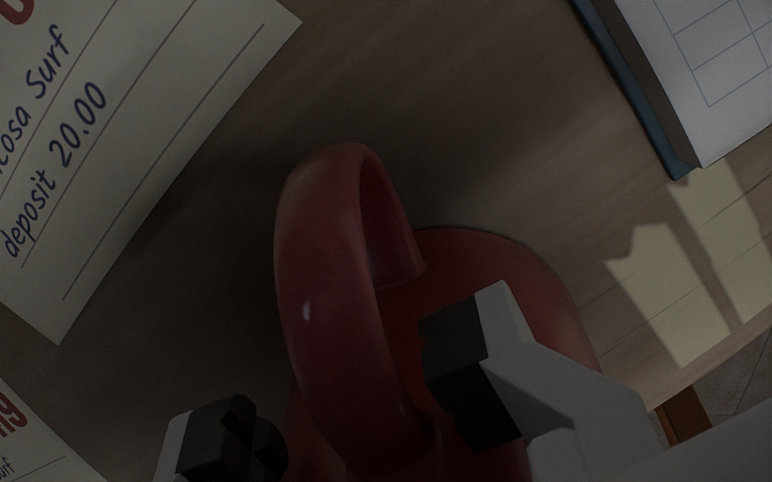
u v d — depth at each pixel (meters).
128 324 0.188
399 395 0.090
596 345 0.188
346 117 0.156
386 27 0.145
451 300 0.137
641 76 0.143
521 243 0.172
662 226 0.168
